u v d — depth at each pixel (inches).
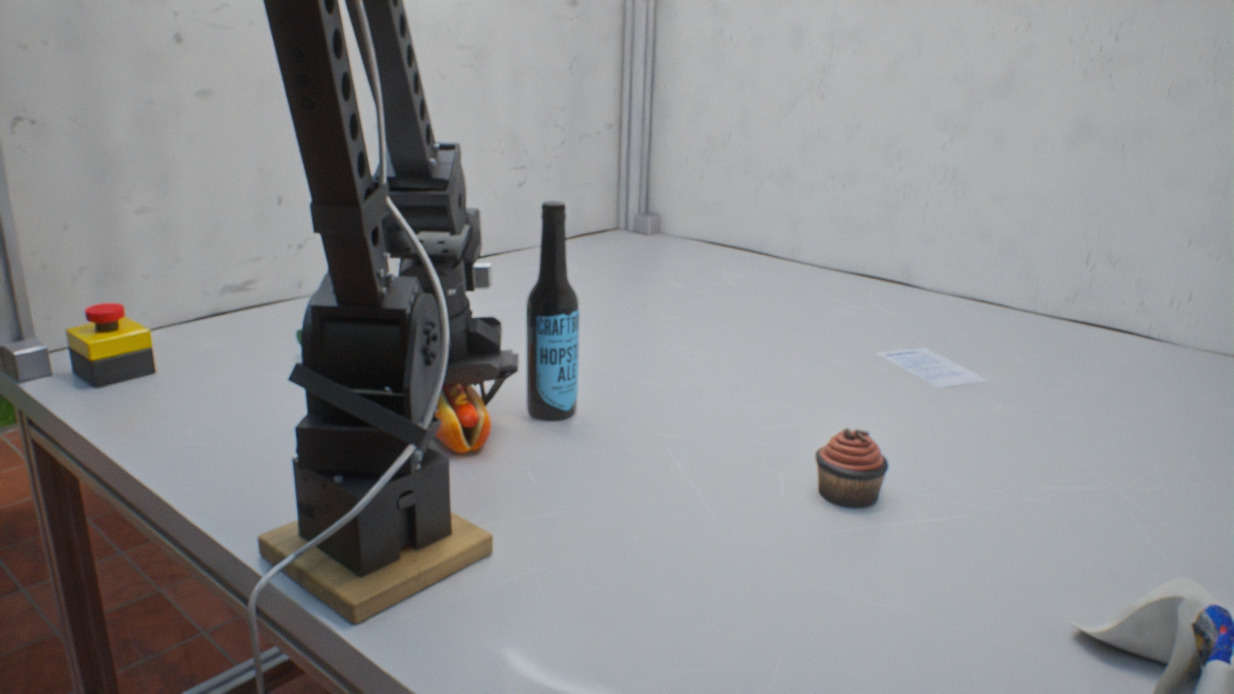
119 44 42.67
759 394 41.44
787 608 26.22
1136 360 47.55
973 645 24.87
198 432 35.75
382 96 27.46
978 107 54.51
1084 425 39.31
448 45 57.04
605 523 30.35
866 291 58.37
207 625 72.30
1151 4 47.76
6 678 65.52
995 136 54.43
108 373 39.71
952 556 29.10
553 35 63.46
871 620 25.80
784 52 62.36
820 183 62.61
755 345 47.77
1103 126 50.53
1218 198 47.50
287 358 43.71
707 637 24.86
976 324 52.53
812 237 63.98
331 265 24.36
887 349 47.87
